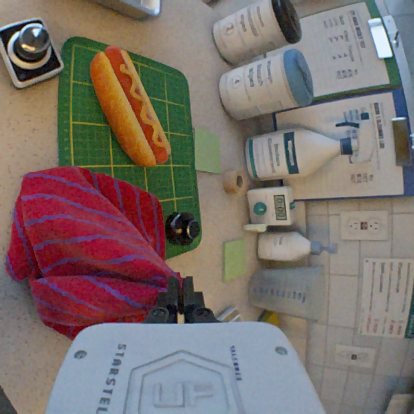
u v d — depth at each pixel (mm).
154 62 326
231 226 484
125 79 236
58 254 192
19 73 168
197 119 410
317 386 600
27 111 193
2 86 168
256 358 84
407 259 441
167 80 349
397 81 392
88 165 249
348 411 537
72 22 220
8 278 175
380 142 437
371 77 423
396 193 430
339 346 552
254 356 85
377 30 384
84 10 230
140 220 304
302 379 74
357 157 413
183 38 383
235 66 526
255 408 61
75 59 228
